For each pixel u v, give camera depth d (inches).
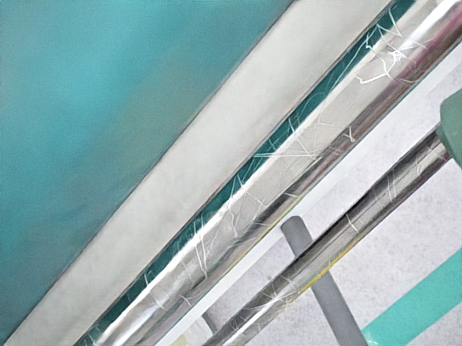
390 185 16.85
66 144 10.74
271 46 12.54
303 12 12.18
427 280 33.38
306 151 10.55
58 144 10.68
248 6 10.46
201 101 11.94
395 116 25.02
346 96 10.12
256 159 11.01
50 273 13.79
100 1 9.54
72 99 10.23
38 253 12.78
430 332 33.56
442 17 9.40
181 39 10.09
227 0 10.01
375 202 17.09
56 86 10.14
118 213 14.68
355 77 10.00
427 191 33.02
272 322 37.86
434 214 32.96
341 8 11.82
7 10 10.27
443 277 32.98
